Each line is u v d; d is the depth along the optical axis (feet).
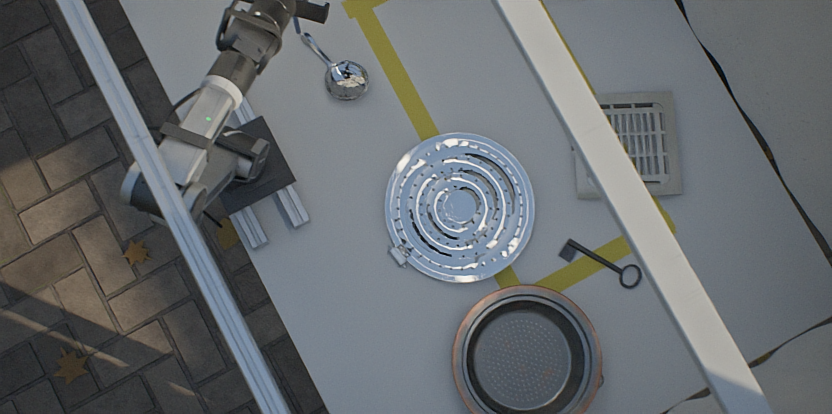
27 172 8.017
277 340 7.896
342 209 5.264
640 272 5.246
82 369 7.778
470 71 5.412
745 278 5.291
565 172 5.344
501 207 5.253
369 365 5.141
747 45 5.083
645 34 5.486
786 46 4.725
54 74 8.158
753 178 5.380
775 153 5.370
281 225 5.238
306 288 5.191
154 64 5.349
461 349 4.995
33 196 7.990
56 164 8.033
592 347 5.023
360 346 5.154
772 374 4.795
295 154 5.301
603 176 2.724
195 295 7.927
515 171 5.273
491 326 5.190
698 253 5.303
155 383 7.799
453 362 4.983
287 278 5.195
